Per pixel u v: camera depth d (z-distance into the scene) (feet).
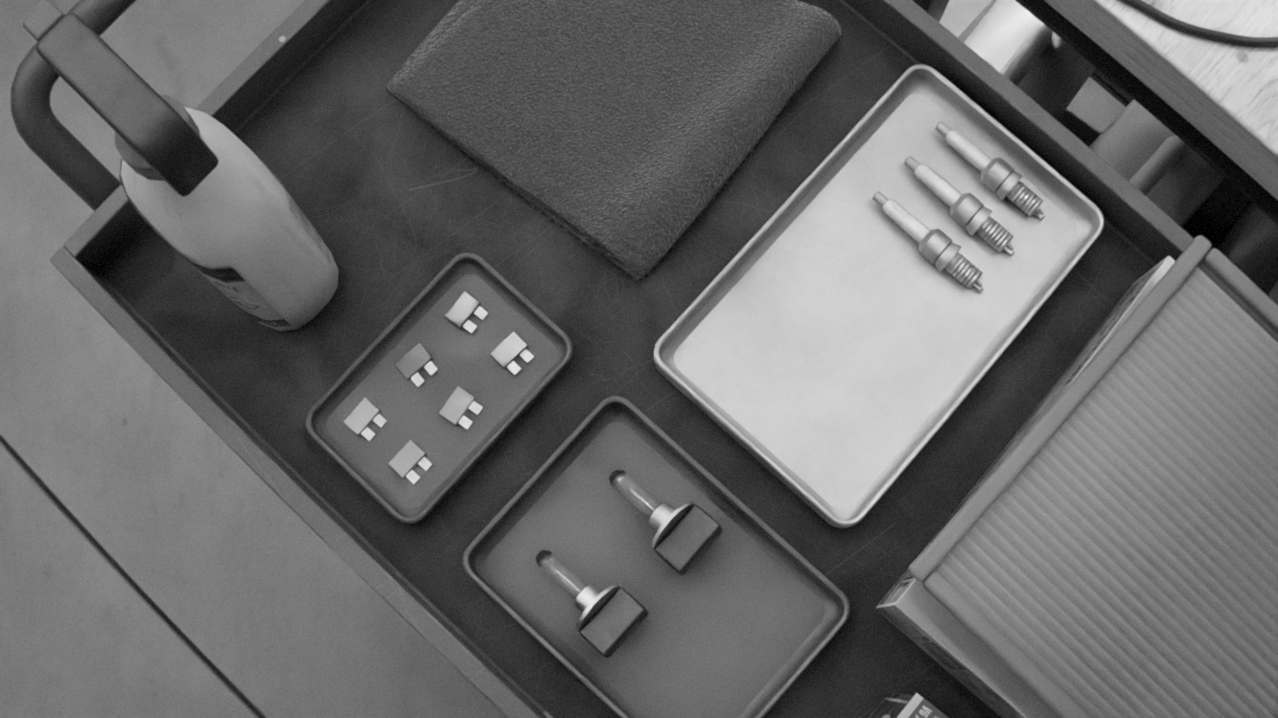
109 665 5.092
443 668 5.090
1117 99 4.815
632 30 2.617
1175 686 2.059
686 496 2.451
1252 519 2.144
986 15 4.128
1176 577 2.106
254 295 2.258
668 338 2.474
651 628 2.401
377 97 2.632
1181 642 2.123
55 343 5.371
